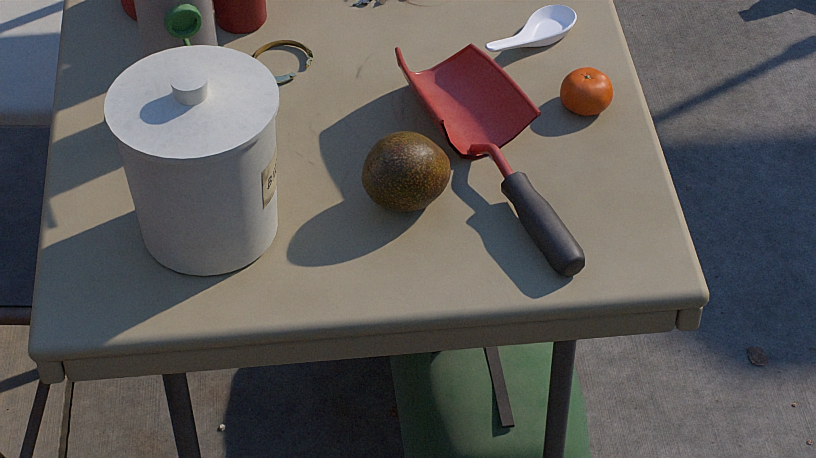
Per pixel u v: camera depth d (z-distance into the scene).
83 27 1.583
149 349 1.279
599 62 1.532
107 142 1.452
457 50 1.548
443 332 1.308
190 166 1.215
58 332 1.280
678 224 1.364
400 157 1.322
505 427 1.802
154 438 2.090
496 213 1.377
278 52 1.549
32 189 1.789
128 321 1.288
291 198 1.394
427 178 1.331
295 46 1.554
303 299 1.304
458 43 1.557
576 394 1.880
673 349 2.195
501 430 1.807
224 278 1.323
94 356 1.279
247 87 1.264
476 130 1.450
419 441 1.856
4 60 2.165
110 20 1.591
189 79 1.235
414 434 1.869
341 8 1.601
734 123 2.550
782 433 2.085
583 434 1.856
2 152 1.837
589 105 1.450
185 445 1.483
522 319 1.300
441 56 1.542
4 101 2.101
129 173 1.261
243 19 1.556
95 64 1.538
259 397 2.140
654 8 2.782
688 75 2.643
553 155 1.432
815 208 2.402
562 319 1.314
